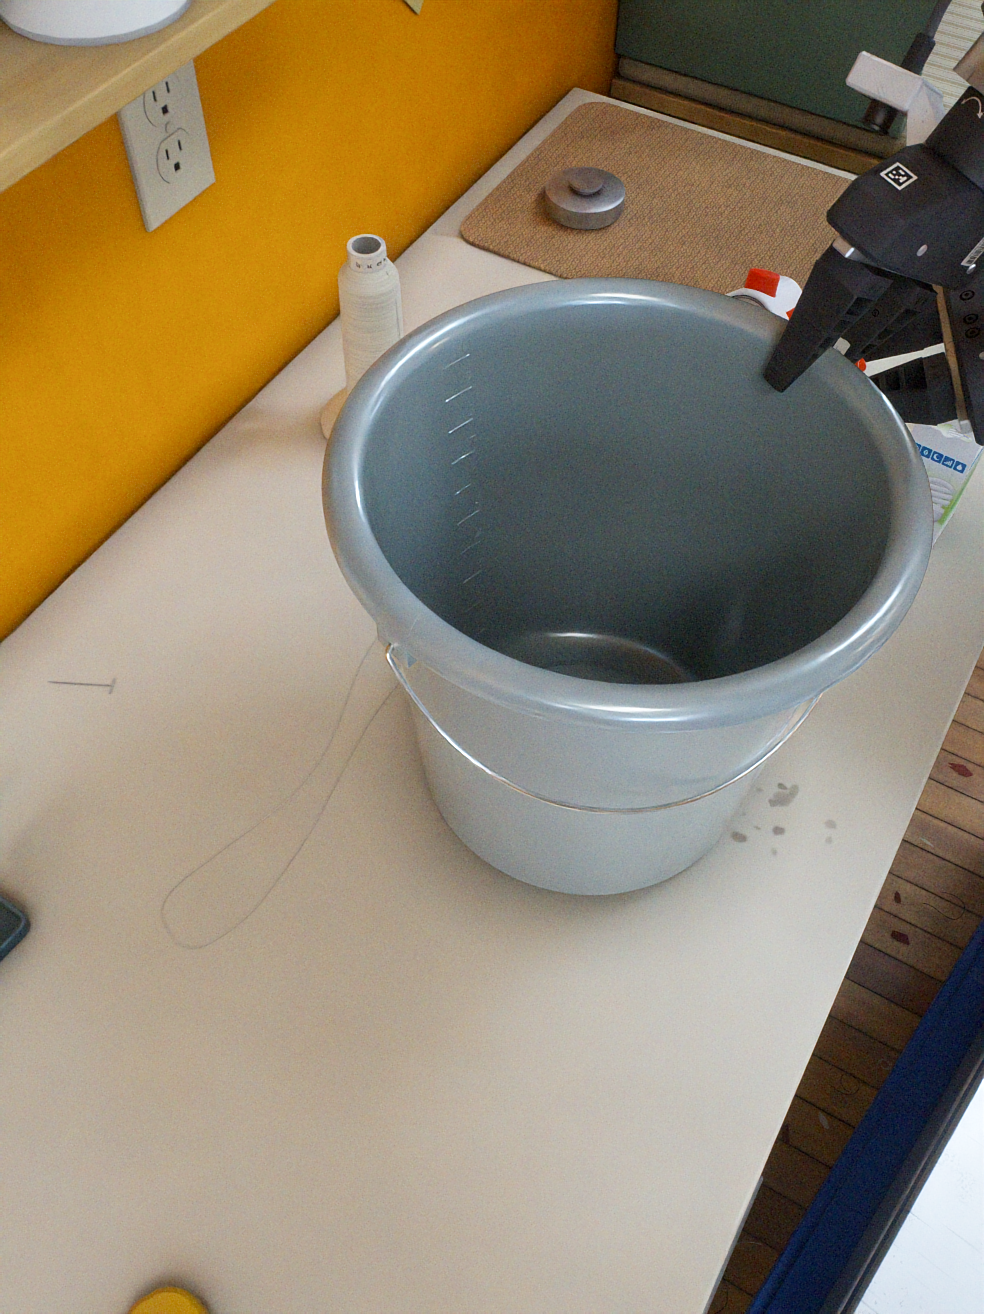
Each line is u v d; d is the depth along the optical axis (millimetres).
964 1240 691
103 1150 638
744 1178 634
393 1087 659
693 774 581
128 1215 619
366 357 886
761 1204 1418
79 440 825
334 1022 680
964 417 651
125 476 886
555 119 1235
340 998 688
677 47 1291
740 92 1296
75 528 861
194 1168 633
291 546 889
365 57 929
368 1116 650
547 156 1188
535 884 713
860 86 580
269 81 841
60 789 766
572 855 661
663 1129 648
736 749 575
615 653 832
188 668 823
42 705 803
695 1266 609
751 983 697
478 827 685
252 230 896
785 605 696
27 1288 599
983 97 543
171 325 859
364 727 796
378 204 1037
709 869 739
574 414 698
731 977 699
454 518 712
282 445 951
